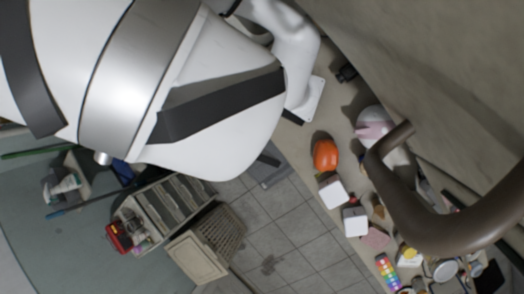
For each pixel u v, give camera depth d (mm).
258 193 1696
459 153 71
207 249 1255
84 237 984
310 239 1677
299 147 663
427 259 480
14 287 467
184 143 86
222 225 1552
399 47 67
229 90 77
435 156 104
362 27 84
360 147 621
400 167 603
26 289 519
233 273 1913
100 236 1081
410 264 616
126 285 1022
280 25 320
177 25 59
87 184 939
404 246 556
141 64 55
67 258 818
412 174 597
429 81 63
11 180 715
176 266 1414
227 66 83
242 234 1665
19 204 710
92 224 1079
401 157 597
